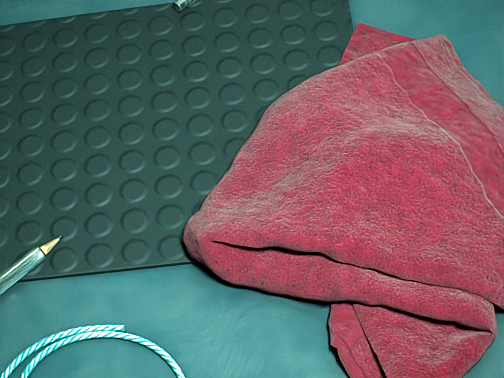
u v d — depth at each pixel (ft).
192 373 3.119
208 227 3.184
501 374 3.041
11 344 3.204
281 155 3.309
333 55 3.614
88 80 3.642
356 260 3.090
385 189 3.176
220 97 3.565
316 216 3.137
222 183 3.316
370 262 3.082
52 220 3.387
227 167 3.432
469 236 3.120
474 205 3.171
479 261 3.078
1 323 3.240
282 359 3.119
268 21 3.705
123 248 3.320
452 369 2.987
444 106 3.338
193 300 3.232
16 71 3.686
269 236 3.130
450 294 3.052
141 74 3.636
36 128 3.563
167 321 3.205
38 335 3.212
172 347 3.163
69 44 3.725
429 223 3.139
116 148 3.499
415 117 3.317
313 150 3.275
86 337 3.183
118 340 3.186
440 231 3.127
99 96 3.605
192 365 3.131
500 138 3.293
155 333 3.189
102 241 3.337
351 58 3.582
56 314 3.242
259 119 3.511
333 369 3.092
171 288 3.256
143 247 3.316
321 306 3.191
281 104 3.384
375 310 3.111
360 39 3.623
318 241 3.097
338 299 3.112
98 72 3.655
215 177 3.418
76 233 3.358
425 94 3.364
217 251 3.173
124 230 3.350
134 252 3.310
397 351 3.030
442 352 3.029
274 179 3.282
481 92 3.444
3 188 3.459
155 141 3.501
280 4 3.738
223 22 3.717
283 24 3.693
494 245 3.111
